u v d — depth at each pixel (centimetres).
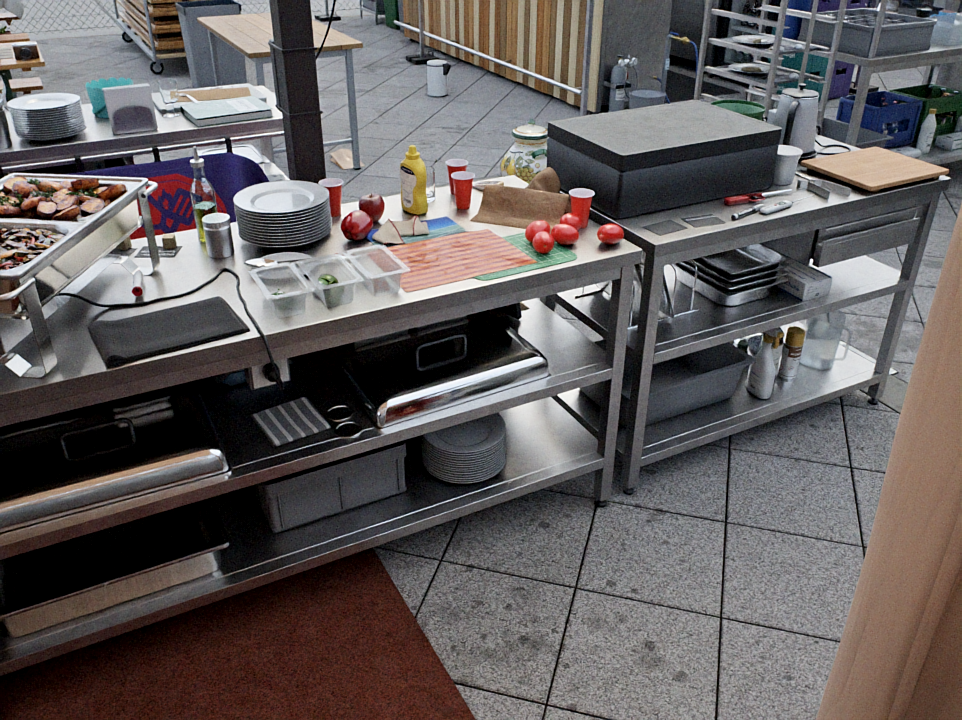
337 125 653.5
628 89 680.5
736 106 294.8
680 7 808.2
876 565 90.2
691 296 283.4
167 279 209.3
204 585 213.8
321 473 227.5
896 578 88.4
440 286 206.4
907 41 459.0
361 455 259.5
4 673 194.4
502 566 247.9
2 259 163.9
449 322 257.0
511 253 222.8
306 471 243.4
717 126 260.6
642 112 274.7
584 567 247.6
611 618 231.1
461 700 207.8
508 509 269.5
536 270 214.6
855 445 299.5
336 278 205.1
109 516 188.9
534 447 264.3
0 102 311.5
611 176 241.0
